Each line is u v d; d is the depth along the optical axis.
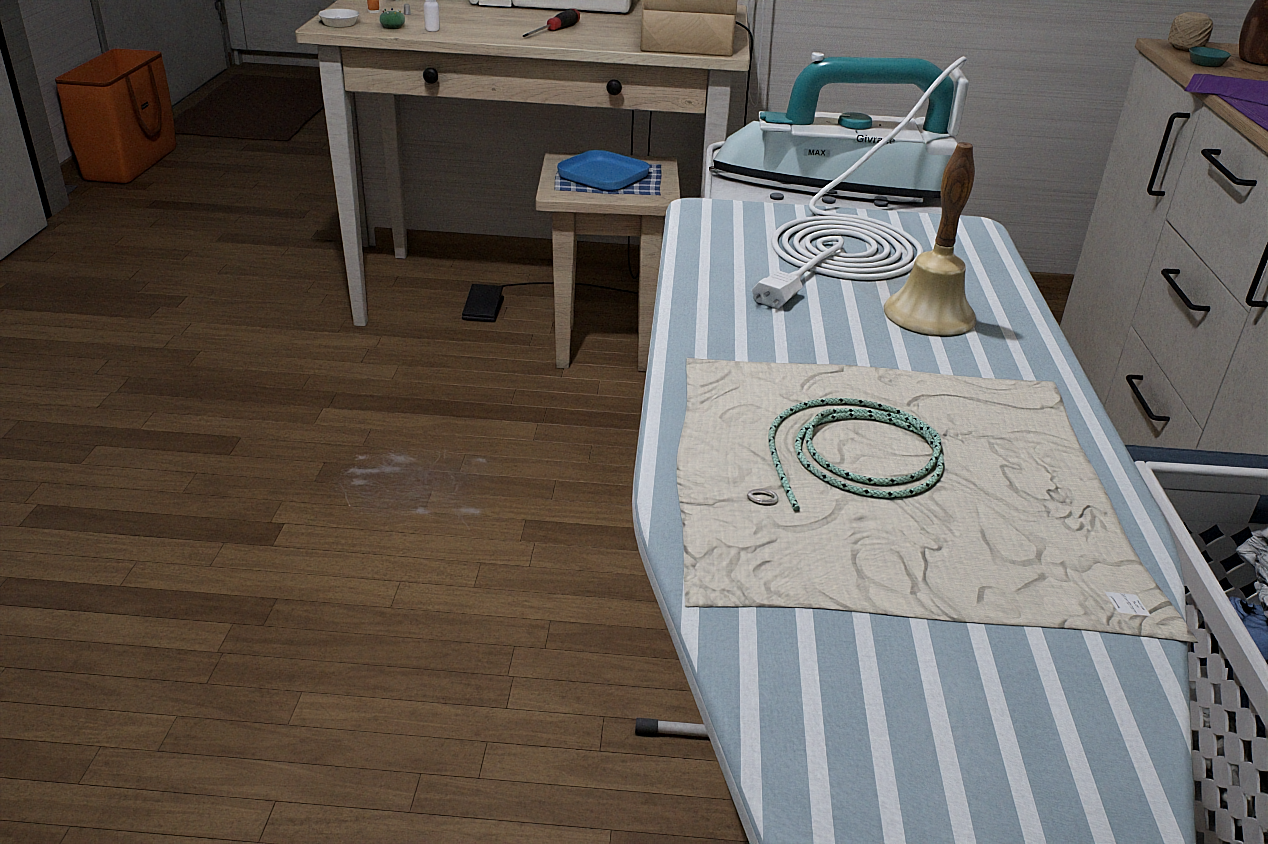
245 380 2.561
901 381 0.888
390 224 3.187
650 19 2.315
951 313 0.960
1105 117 2.881
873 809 0.536
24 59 3.111
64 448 2.301
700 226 1.144
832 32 2.813
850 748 0.568
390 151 2.978
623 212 2.399
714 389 0.865
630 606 1.968
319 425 2.415
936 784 0.551
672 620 0.650
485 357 2.700
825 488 0.759
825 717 0.585
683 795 1.628
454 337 2.779
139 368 2.585
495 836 1.554
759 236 1.128
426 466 2.303
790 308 0.992
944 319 0.958
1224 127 1.989
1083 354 2.599
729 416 0.832
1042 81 2.843
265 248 3.179
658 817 1.593
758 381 0.878
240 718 1.714
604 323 2.878
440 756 1.668
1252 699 0.939
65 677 1.769
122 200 3.431
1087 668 0.624
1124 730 0.586
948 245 0.946
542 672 1.823
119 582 1.963
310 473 2.264
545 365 2.680
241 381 2.556
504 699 1.770
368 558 2.047
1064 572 0.694
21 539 2.050
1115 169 2.487
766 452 0.794
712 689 0.599
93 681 1.765
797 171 1.271
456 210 3.150
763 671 0.611
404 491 2.226
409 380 2.593
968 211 3.046
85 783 1.600
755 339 0.939
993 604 0.665
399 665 1.823
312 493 2.207
